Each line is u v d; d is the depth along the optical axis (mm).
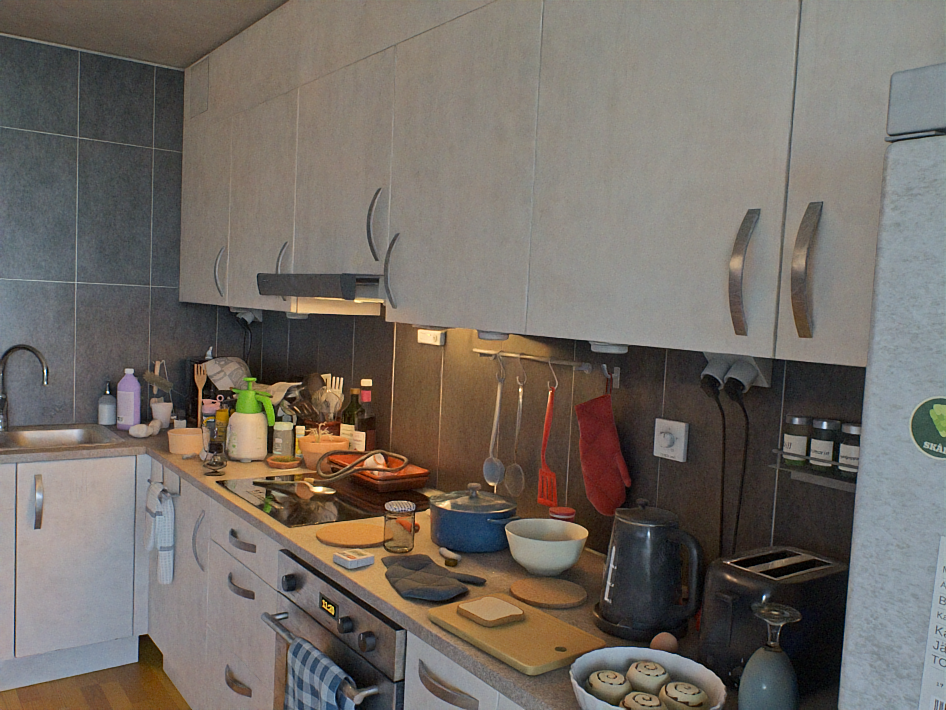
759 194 1289
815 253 1212
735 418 1726
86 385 3579
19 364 3424
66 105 3441
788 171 1256
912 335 793
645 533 1535
